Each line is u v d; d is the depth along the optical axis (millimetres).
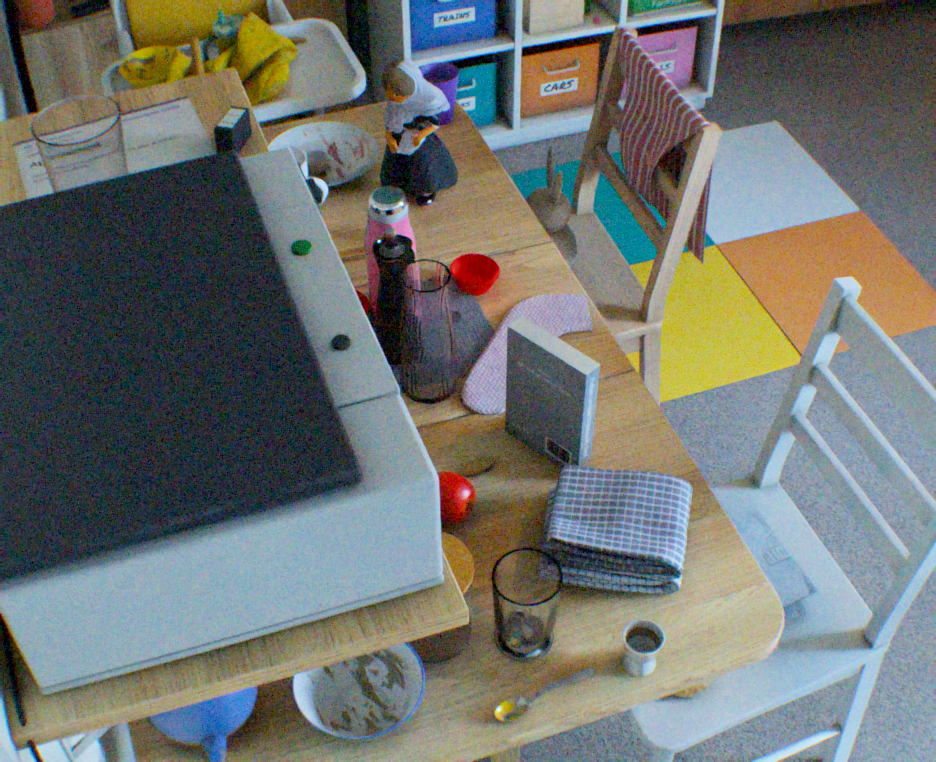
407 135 2008
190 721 1320
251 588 864
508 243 2011
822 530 2535
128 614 837
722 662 1473
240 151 1339
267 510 833
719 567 1570
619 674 1464
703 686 1751
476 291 1909
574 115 3459
